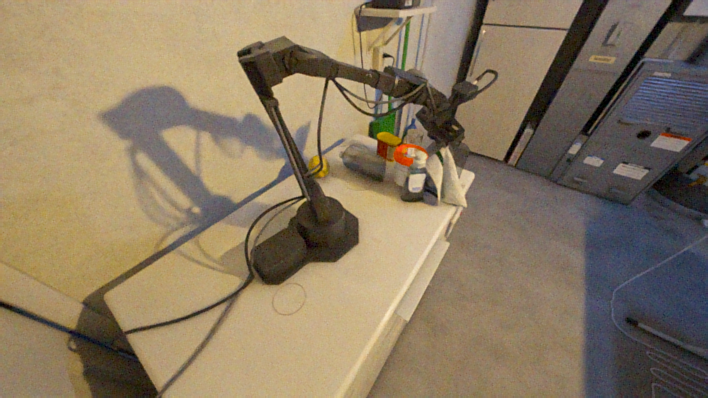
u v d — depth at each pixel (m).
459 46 2.024
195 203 0.700
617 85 1.826
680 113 1.543
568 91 1.831
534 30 1.750
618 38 1.524
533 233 1.750
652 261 1.572
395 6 0.870
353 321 0.483
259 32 0.652
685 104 1.509
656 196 2.020
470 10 1.891
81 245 0.527
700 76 1.417
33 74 0.390
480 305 1.353
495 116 2.217
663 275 1.495
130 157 0.535
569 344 1.205
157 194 0.609
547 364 1.141
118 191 0.542
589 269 1.526
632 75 1.621
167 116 0.560
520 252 1.624
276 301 0.514
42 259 0.486
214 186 0.727
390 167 0.897
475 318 1.300
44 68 0.396
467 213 1.904
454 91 0.552
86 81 0.438
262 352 0.442
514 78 1.976
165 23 0.493
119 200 0.550
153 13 0.473
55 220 0.479
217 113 0.648
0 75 0.366
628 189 1.909
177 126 0.584
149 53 0.491
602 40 1.592
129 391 0.613
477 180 2.230
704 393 1.056
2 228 0.428
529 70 1.892
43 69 0.396
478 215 1.887
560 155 2.093
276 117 0.358
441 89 2.097
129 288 0.536
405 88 0.463
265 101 0.352
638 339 1.223
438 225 0.679
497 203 1.992
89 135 0.469
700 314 1.317
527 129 2.150
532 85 1.933
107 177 0.517
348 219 0.681
